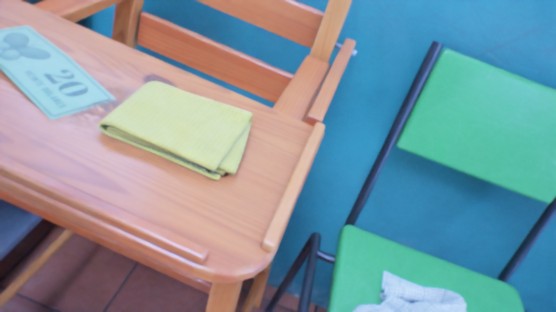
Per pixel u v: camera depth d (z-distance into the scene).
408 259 0.845
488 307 0.812
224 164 0.399
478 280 0.858
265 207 0.388
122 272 1.169
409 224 1.035
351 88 0.888
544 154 0.792
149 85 0.453
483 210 0.966
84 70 0.456
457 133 0.798
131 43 0.790
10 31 0.474
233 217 0.368
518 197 0.928
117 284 1.139
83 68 0.464
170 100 0.444
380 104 0.891
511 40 0.768
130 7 0.733
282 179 0.423
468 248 1.031
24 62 0.435
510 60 0.786
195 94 0.488
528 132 0.781
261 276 1.069
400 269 0.819
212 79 0.955
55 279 1.101
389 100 0.882
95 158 0.372
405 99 0.792
